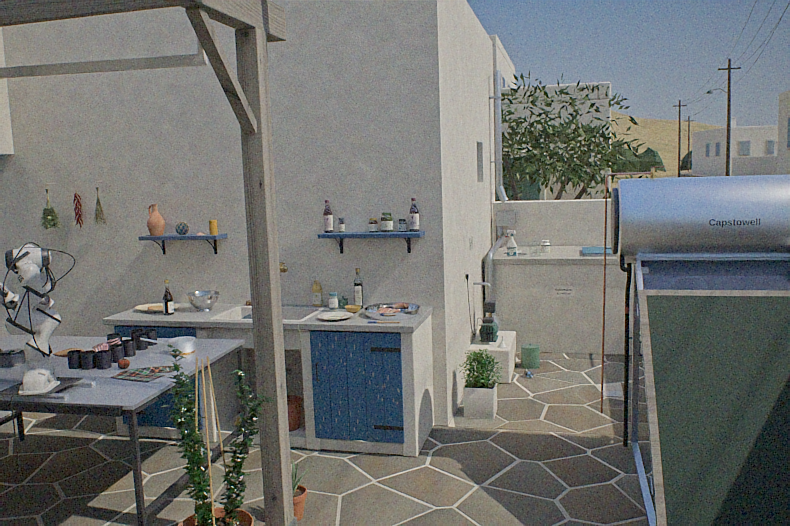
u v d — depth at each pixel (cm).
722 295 364.9
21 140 558.0
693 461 307.9
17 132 557.9
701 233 378.6
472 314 626.1
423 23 465.7
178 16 509.1
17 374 388.0
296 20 487.3
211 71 508.5
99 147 540.7
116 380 370.2
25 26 542.7
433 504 382.7
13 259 343.2
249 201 319.0
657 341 353.5
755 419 315.5
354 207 495.4
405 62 472.3
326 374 451.5
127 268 549.3
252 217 319.7
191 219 529.1
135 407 330.1
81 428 519.7
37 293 343.3
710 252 384.5
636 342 441.1
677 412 325.2
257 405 305.8
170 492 362.6
